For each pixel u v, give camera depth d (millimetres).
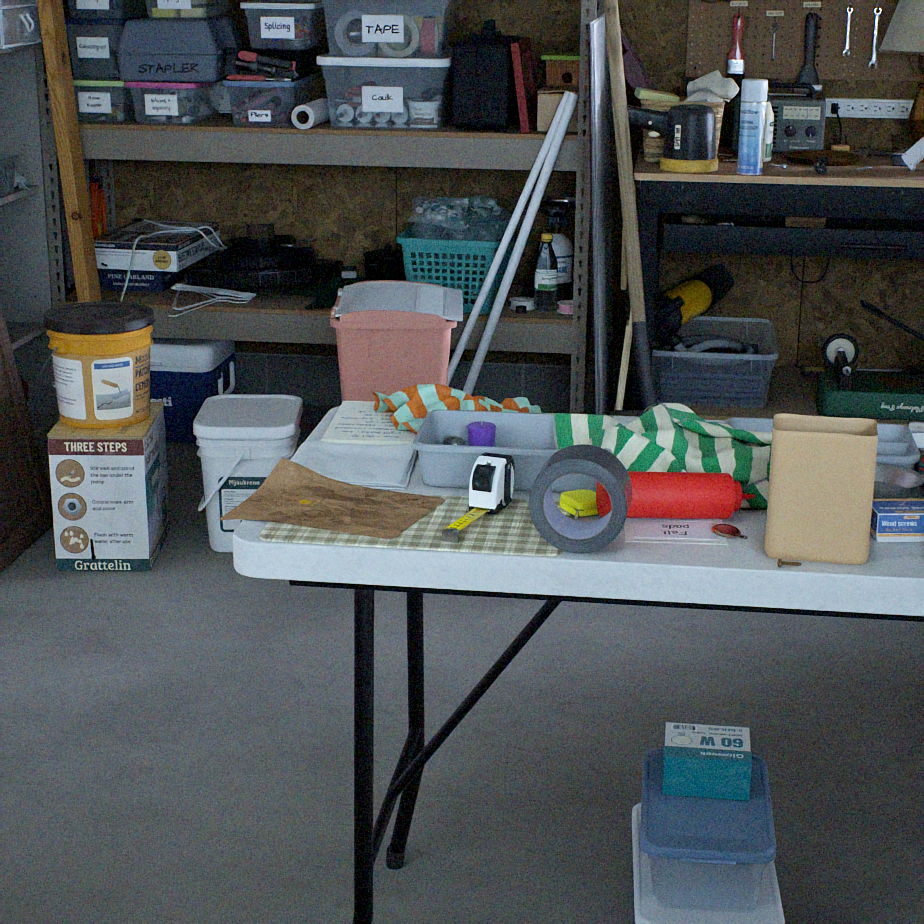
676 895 2362
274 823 2779
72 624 3576
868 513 1853
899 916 2528
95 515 3832
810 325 4994
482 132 4491
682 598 1876
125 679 3313
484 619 3619
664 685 3306
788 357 5031
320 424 2396
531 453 2081
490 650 3461
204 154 4592
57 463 3796
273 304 4756
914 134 4551
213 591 3762
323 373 5239
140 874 2624
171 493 4423
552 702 3228
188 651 3445
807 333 5002
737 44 4719
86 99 4644
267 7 4489
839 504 1855
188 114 4598
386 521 1989
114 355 3778
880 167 4410
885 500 1978
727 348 4612
